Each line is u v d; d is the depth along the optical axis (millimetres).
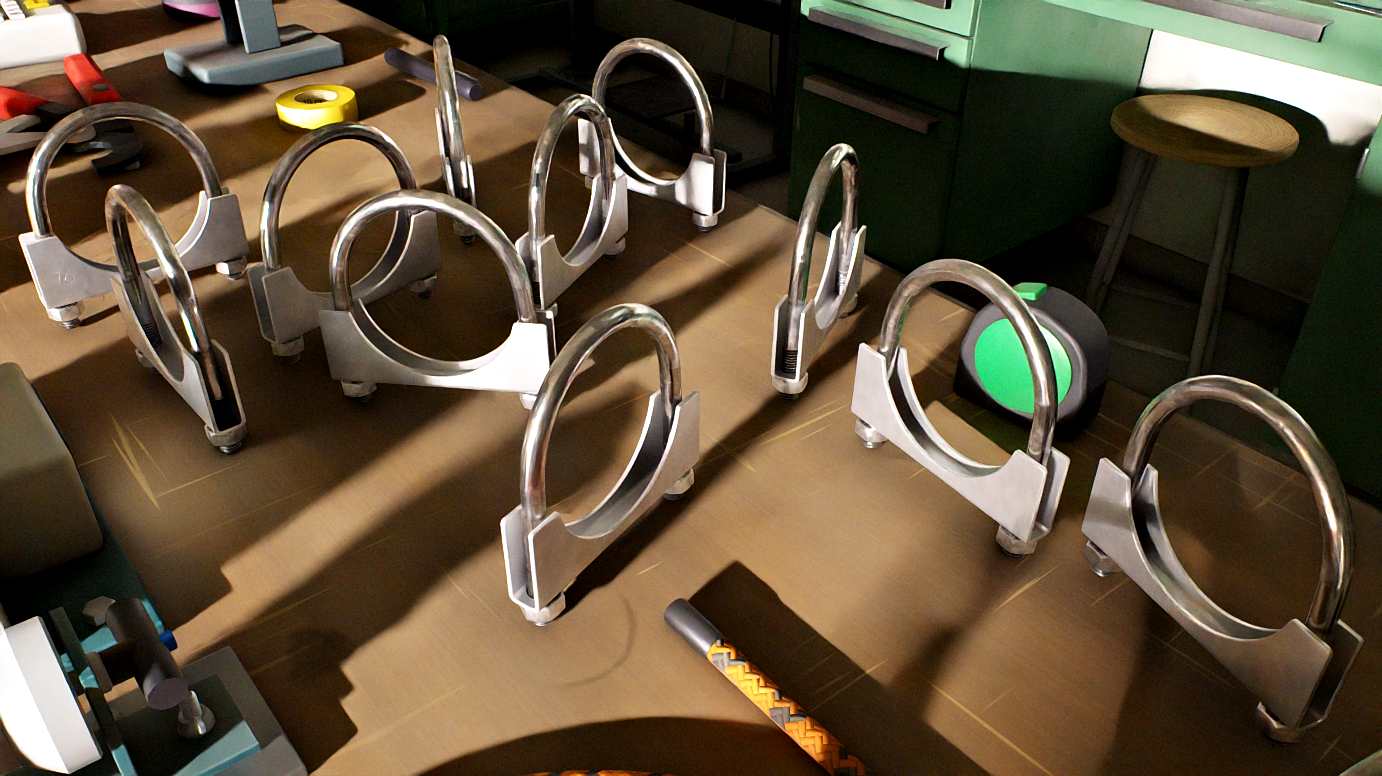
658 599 442
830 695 402
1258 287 2378
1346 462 1695
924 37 2026
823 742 373
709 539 472
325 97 893
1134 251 2581
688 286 661
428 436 531
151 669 334
